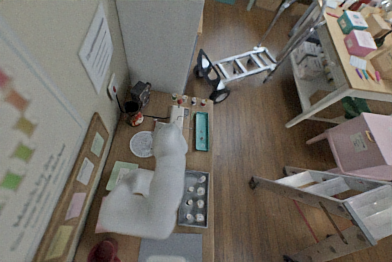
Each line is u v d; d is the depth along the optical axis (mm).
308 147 2127
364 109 2106
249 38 2843
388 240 1820
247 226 1619
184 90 2052
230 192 1719
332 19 1889
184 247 773
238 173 1819
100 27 617
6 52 298
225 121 2075
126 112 841
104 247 727
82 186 635
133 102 874
